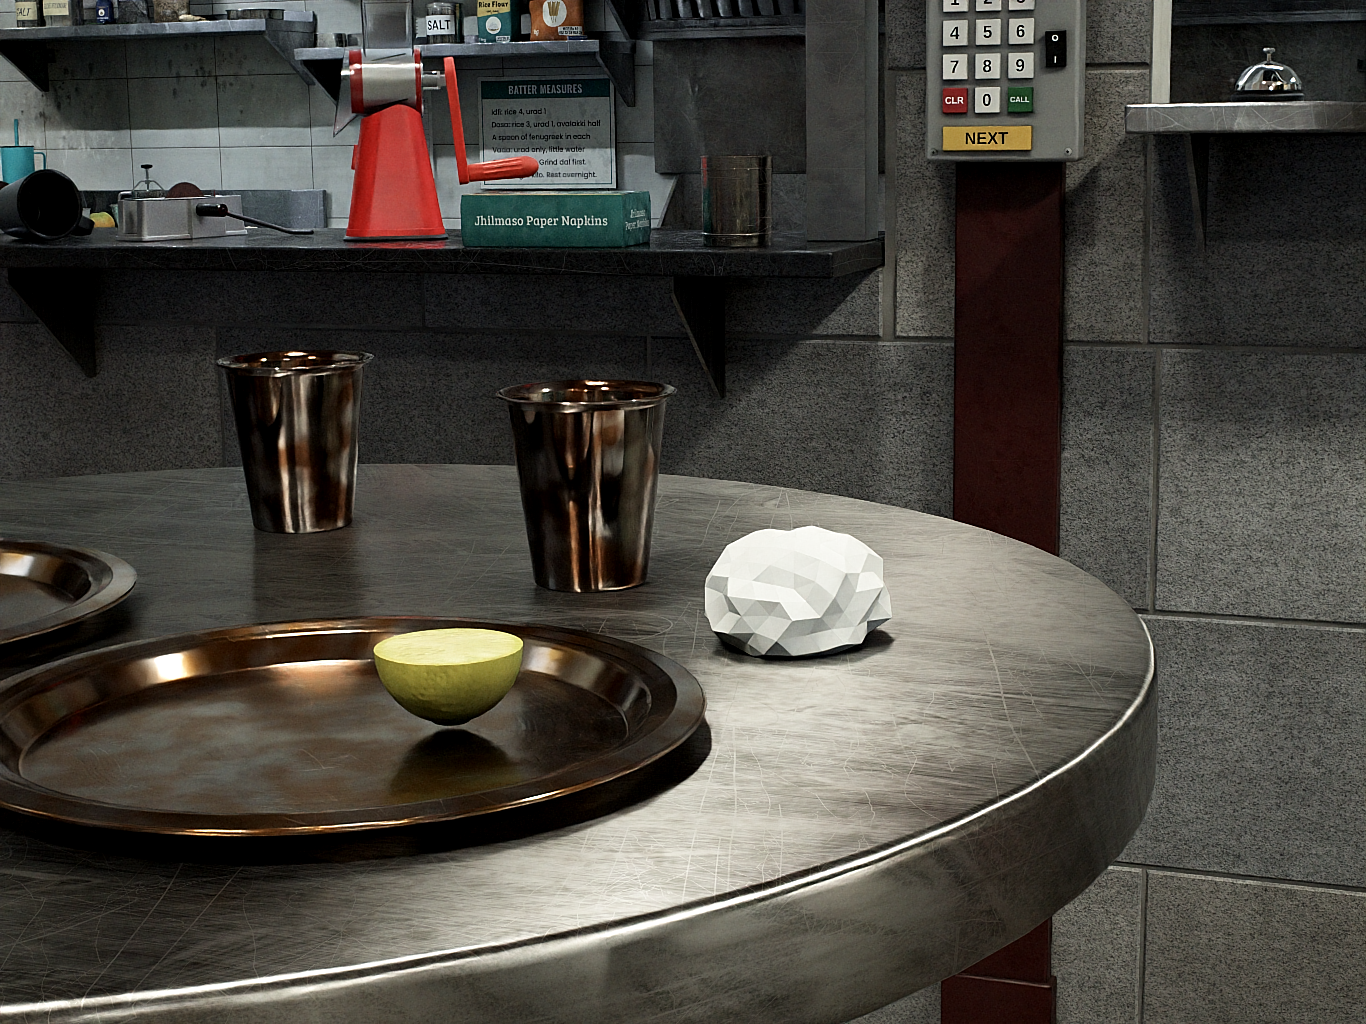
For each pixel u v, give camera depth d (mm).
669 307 2553
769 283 2503
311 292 2723
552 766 592
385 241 2576
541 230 2412
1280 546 2349
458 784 577
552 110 5655
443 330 2670
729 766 592
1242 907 2438
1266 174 2283
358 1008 455
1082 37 2269
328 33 5630
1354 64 4927
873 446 2494
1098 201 2351
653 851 525
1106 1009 2519
